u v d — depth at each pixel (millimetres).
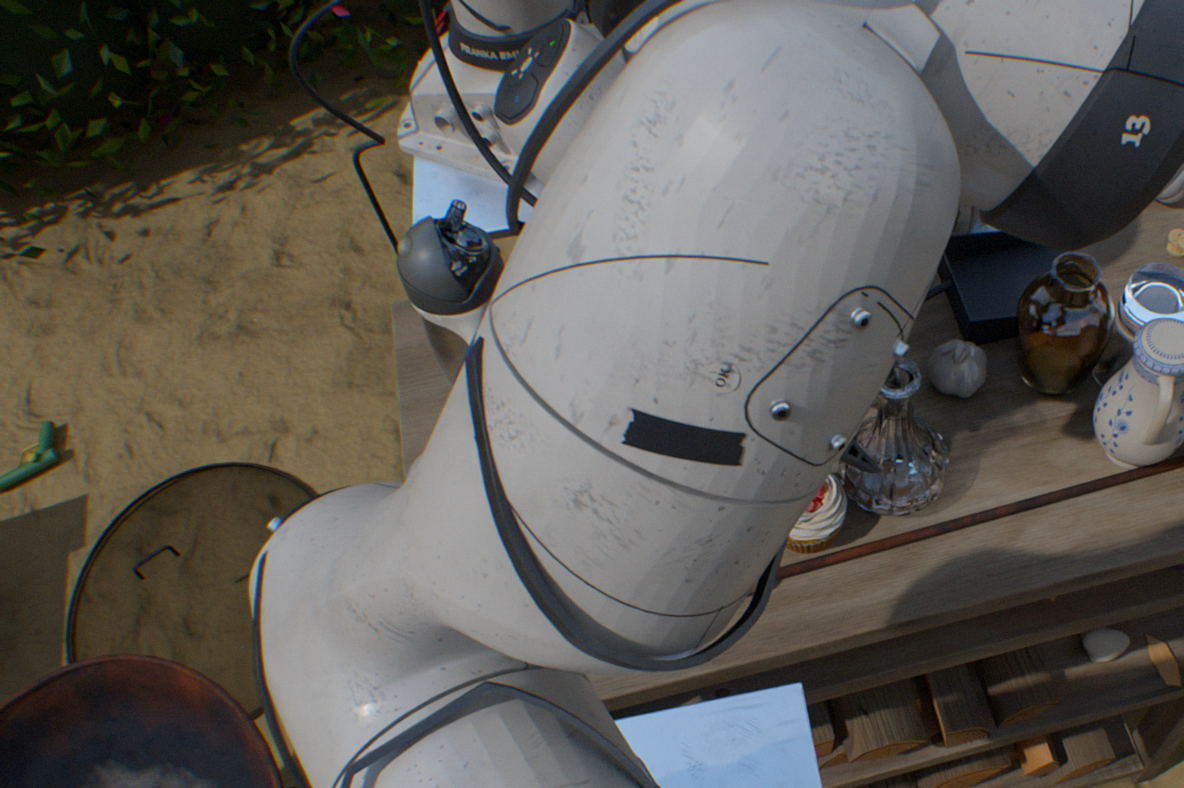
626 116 256
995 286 989
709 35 249
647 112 252
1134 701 1403
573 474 284
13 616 1938
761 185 247
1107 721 1780
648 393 270
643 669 325
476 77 956
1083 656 1431
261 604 412
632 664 320
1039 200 329
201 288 2311
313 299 2292
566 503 289
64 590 1967
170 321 2270
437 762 367
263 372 2202
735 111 243
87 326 2271
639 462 280
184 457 2112
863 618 837
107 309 2293
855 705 1304
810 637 829
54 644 1914
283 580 402
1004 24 293
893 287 274
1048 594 870
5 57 2091
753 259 254
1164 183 329
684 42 250
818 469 309
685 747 772
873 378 296
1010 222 345
